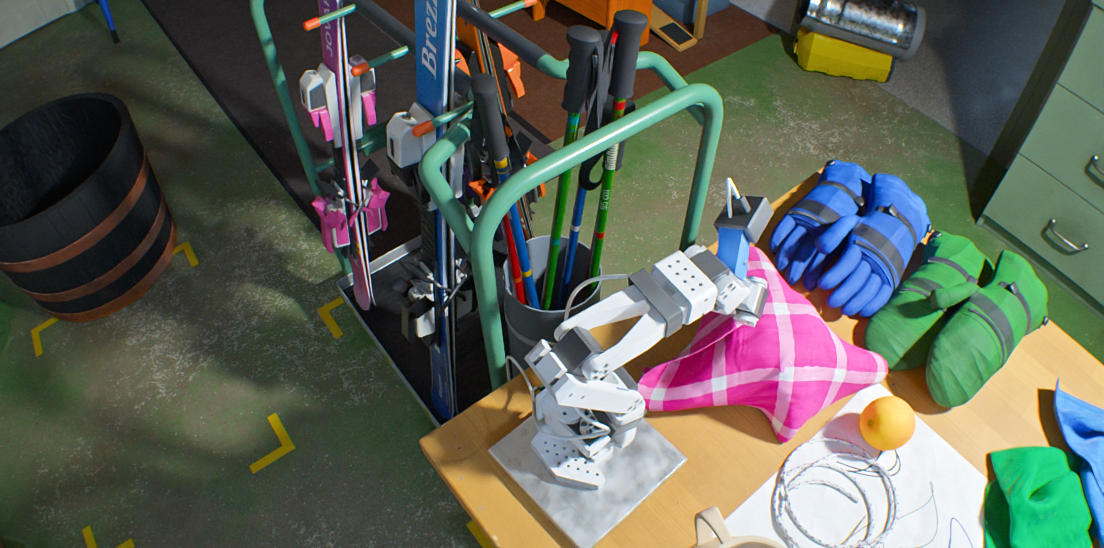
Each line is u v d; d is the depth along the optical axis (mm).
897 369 785
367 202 1416
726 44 2648
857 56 2400
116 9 3104
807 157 2198
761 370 697
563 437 666
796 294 740
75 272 1617
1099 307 1722
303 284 1872
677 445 741
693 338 834
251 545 1388
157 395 1634
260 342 1744
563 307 1216
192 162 2238
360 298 1628
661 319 537
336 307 1818
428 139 904
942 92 2471
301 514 1440
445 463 731
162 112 2448
